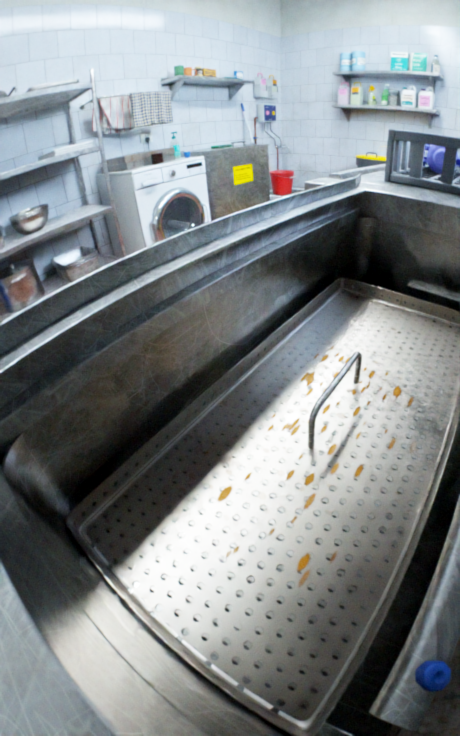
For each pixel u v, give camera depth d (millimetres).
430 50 2070
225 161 2249
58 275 1788
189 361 269
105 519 196
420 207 435
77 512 183
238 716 84
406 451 254
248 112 2795
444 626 97
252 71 2581
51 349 166
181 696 73
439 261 463
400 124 2640
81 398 183
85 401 186
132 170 1586
